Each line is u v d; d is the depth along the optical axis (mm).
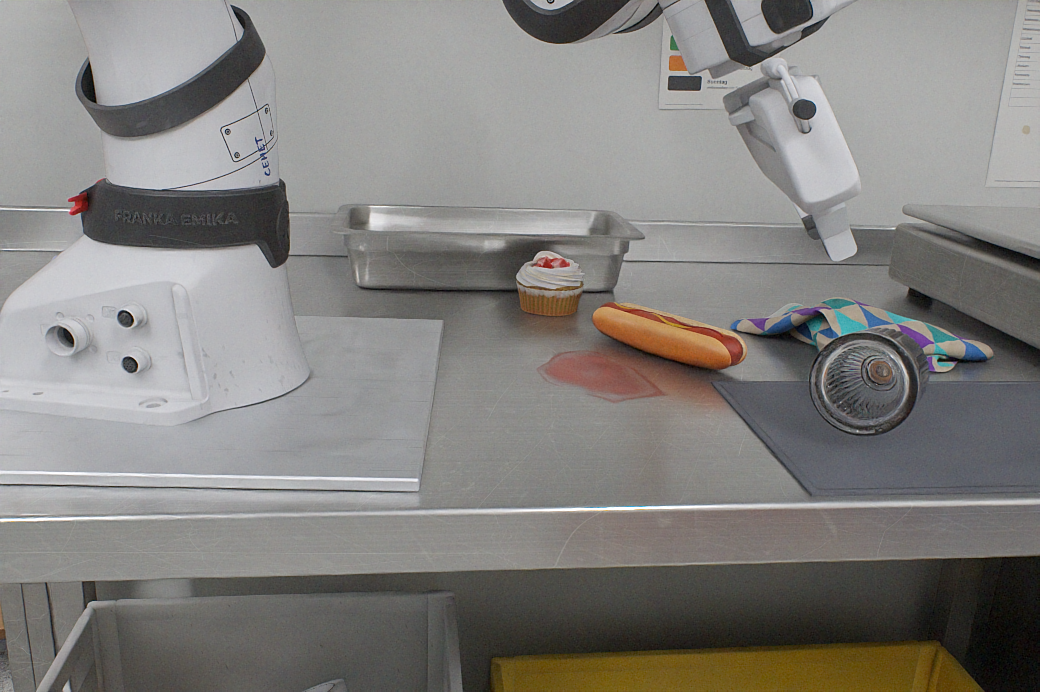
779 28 544
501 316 872
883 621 1399
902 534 538
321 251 1087
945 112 1165
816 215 579
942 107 1162
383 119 1086
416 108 1086
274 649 1036
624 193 1148
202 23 536
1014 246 828
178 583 1239
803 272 1118
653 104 1118
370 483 513
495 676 1107
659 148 1135
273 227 608
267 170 601
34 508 481
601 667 1155
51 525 474
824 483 547
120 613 997
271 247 609
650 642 1360
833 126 522
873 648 1197
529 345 788
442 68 1076
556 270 868
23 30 1011
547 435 603
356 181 1104
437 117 1092
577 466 559
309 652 1042
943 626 1312
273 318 622
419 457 541
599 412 646
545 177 1130
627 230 982
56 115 1042
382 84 1074
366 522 495
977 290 878
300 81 1062
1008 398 706
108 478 505
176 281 568
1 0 1000
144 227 567
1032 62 1157
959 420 656
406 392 643
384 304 895
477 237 917
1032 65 1158
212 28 541
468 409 641
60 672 888
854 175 526
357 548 499
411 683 1072
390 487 514
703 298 973
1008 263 837
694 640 1368
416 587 1284
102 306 578
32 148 1050
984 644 1379
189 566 490
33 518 473
